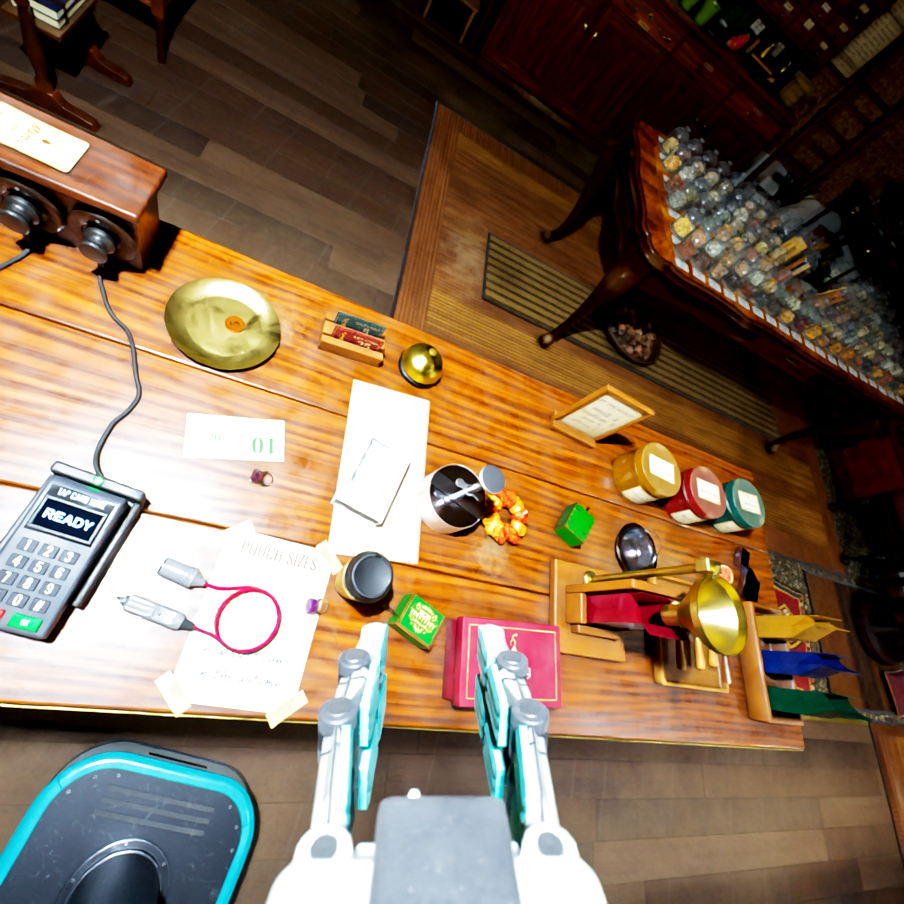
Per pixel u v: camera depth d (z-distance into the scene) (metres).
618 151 2.263
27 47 1.447
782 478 3.194
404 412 0.821
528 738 0.165
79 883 0.908
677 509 1.046
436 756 1.514
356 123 2.370
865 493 3.379
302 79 2.293
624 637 0.885
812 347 2.242
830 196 4.164
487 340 2.278
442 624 0.722
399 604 0.692
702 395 3.057
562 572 0.845
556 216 2.961
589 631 0.802
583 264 2.920
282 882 0.113
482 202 2.640
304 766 1.335
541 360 2.418
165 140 1.813
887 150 3.769
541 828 0.131
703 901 1.797
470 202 2.588
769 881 1.980
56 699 0.490
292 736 1.345
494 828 0.106
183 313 0.690
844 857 2.242
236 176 1.912
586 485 0.976
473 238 2.493
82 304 0.633
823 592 2.948
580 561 0.898
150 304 0.676
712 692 0.946
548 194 3.005
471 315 2.285
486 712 0.220
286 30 2.358
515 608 0.793
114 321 0.645
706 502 1.019
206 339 0.695
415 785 1.455
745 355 3.567
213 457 0.644
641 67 3.008
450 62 2.995
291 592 0.634
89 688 0.505
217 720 1.275
